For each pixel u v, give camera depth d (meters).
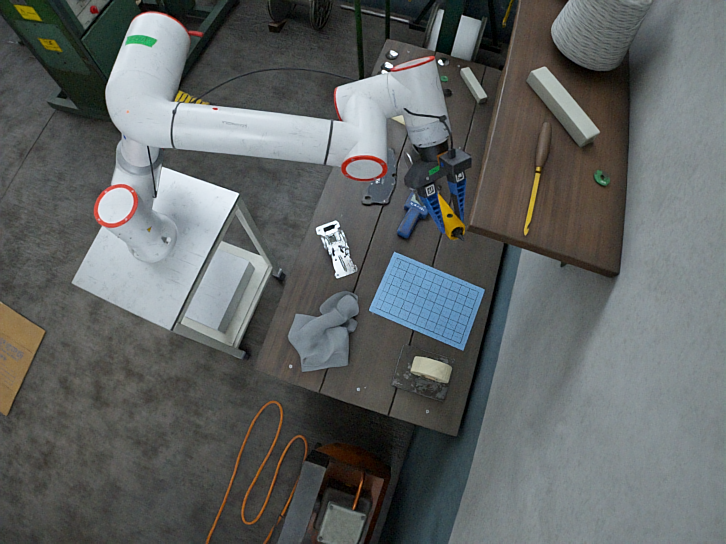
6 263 1.925
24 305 1.859
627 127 0.595
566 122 0.578
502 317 1.008
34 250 1.951
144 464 1.660
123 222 0.906
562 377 0.594
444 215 0.838
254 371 1.804
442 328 1.074
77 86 1.861
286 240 1.998
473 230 0.546
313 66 2.339
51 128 2.191
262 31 2.427
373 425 1.746
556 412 0.574
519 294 0.931
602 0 0.507
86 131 2.183
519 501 0.581
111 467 1.647
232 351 1.602
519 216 0.540
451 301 1.097
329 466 1.318
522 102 0.601
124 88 0.584
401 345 1.061
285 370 1.035
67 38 1.494
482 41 2.391
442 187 1.205
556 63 0.630
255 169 2.115
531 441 0.620
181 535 1.574
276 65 2.338
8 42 2.439
